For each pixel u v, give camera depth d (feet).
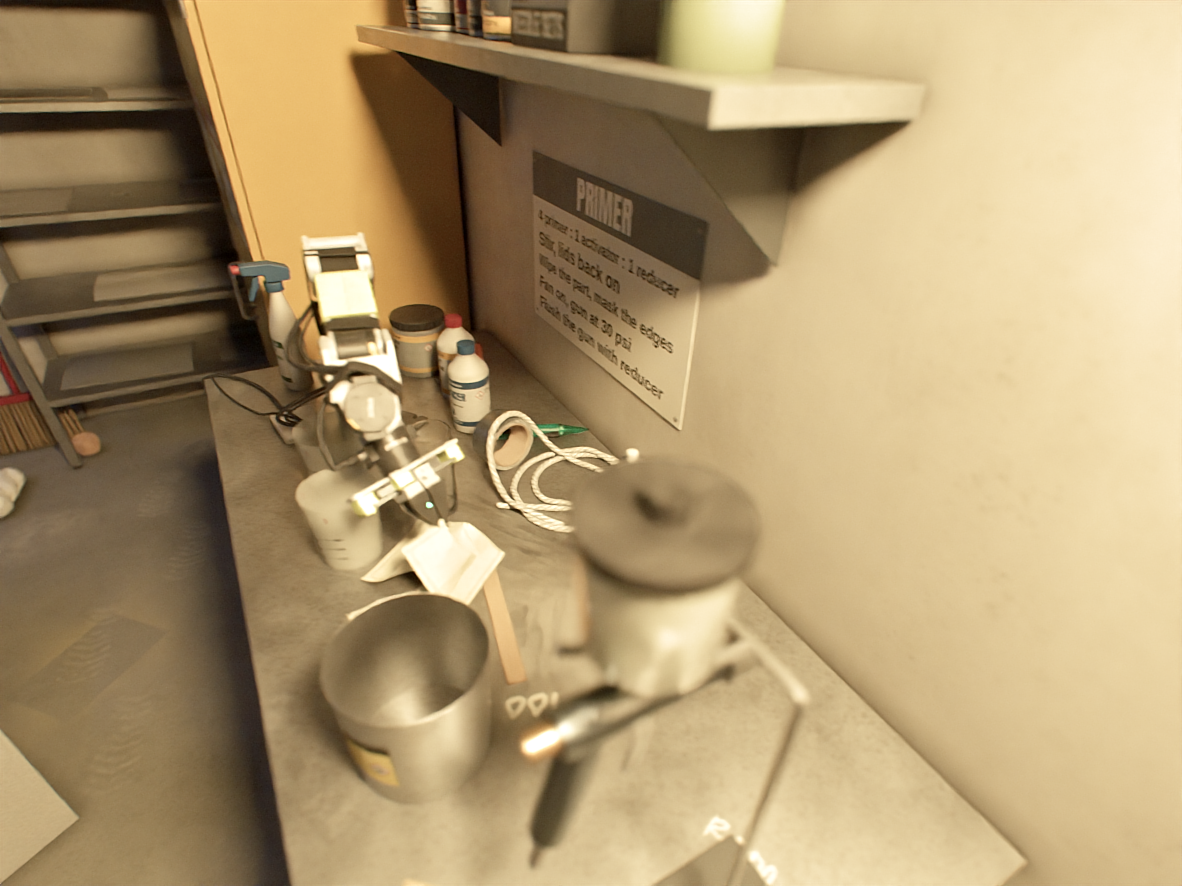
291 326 4.035
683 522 1.056
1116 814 1.765
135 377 8.248
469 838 2.025
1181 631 1.513
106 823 4.775
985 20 1.528
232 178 4.070
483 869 1.954
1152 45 1.284
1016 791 2.024
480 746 2.149
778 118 1.490
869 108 1.611
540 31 2.219
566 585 2.928
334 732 2.298
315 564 2.973
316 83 4.021
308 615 2.727
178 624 6.296
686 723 2.383
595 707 1.177
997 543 1.856
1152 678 1.594
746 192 2.040
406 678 2.407
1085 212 1.457
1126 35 1.314
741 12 1.624
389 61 4.153
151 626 6.264
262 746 5.311
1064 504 1.666
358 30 3.598
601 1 2.050
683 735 2.343
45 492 7.846
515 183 4.018
